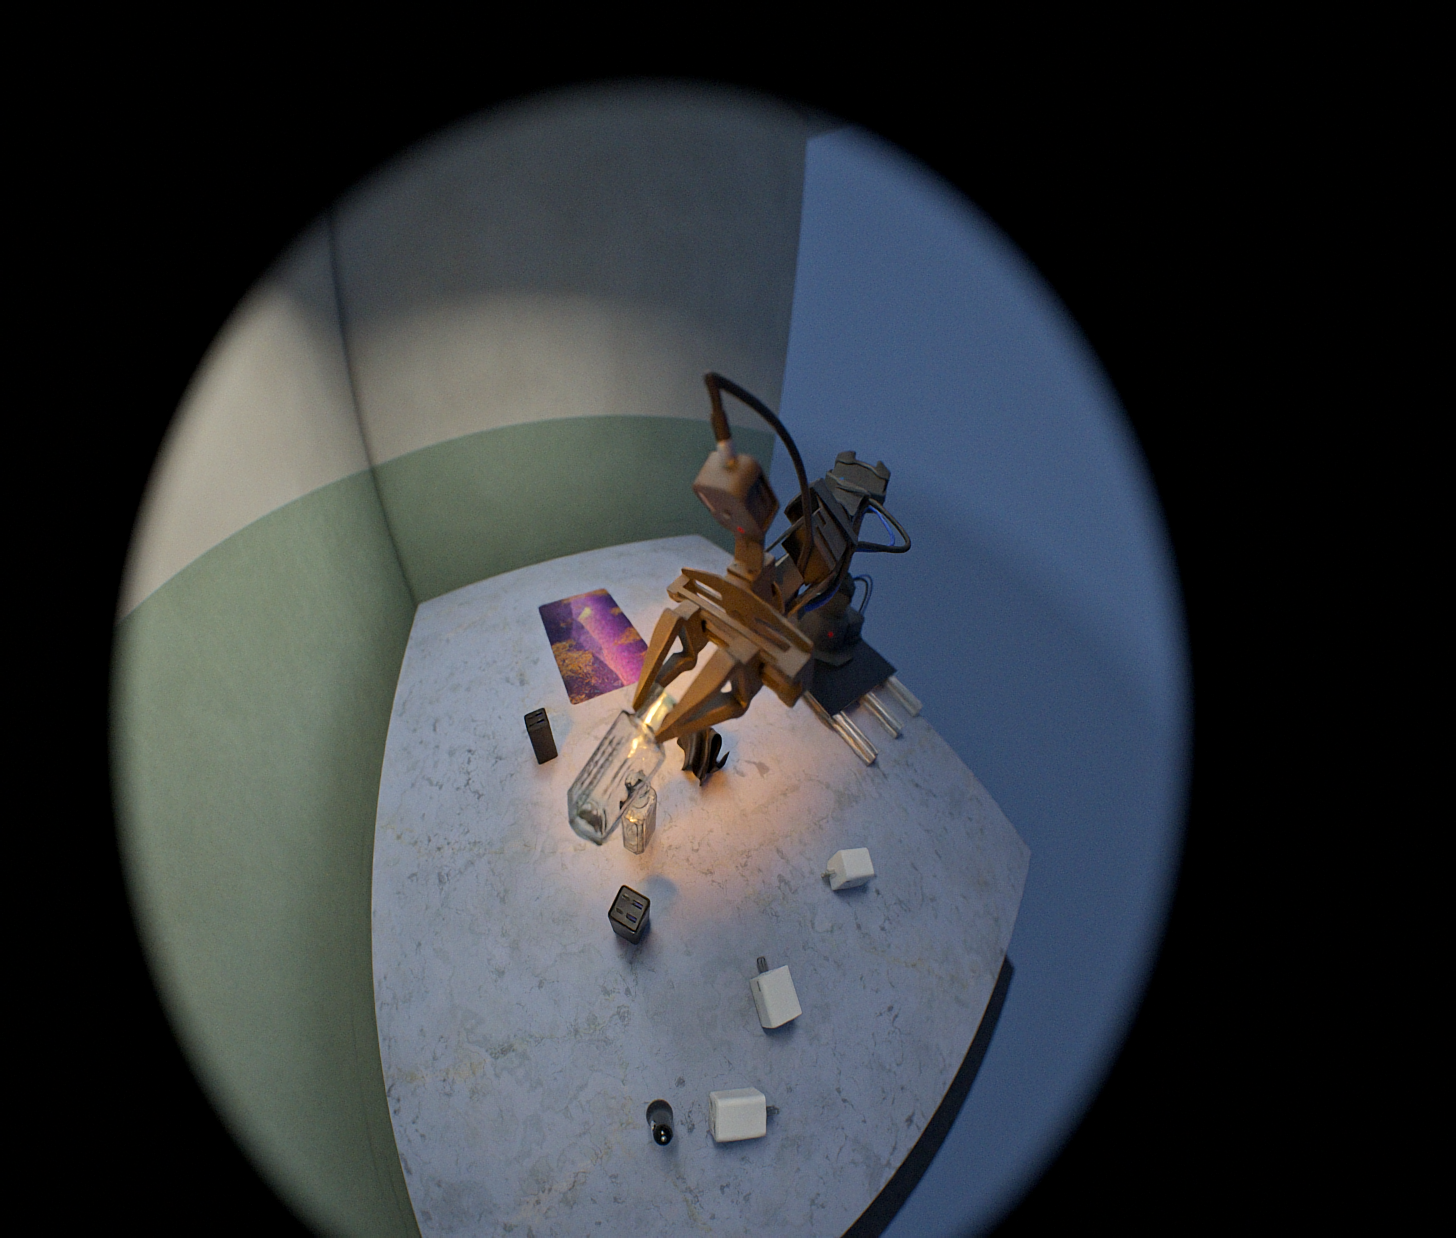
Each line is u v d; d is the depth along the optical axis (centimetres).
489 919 35.5
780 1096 23.4
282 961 18.7
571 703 61.1
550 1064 25.7
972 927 31.8
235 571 20.3
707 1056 27.1
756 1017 29.6
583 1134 21.1
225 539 17.3
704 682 20.5
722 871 41.6
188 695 12.4
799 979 32.0
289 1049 13.6
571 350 90.5
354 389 56.0
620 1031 28.8
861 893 38.4
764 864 42.2
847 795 49.4
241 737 21.3
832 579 60.5
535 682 64.9
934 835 43.3
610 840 44.1
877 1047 25.0
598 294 78.0
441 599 92.1
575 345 89.7
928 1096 19.0
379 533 85.3
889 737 58.5
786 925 36.6
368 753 59.7
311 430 37.0
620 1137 21.2
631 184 46.3
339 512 55.3
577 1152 19.7
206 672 15.5
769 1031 28.4
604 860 42.2
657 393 118.6
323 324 29.5
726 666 19.6
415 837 41.3
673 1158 19.8
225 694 18.9
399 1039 23.5
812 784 50.9
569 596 89.7
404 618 104.8
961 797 48.1
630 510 153.7
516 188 35.5
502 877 39.4
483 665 68.5
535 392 95.8
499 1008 28.8
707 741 52.3
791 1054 26.4
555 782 49.8
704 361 115.1
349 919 35.7
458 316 61.4
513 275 60.1
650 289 83.0
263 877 20.4
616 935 35.9
